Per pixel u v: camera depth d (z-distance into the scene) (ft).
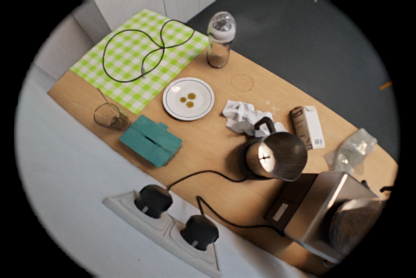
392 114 5.025
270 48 5.361
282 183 1.446
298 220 0.937
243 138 1.531
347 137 1.577
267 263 0.997
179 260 0.503
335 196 0.842
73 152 0.776
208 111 1.515
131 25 1.789
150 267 0.389
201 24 5.500
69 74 1.627
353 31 5.946
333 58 5.422
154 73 1.654
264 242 1.320
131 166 1.324
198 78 1.662
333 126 1.599
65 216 0.360
